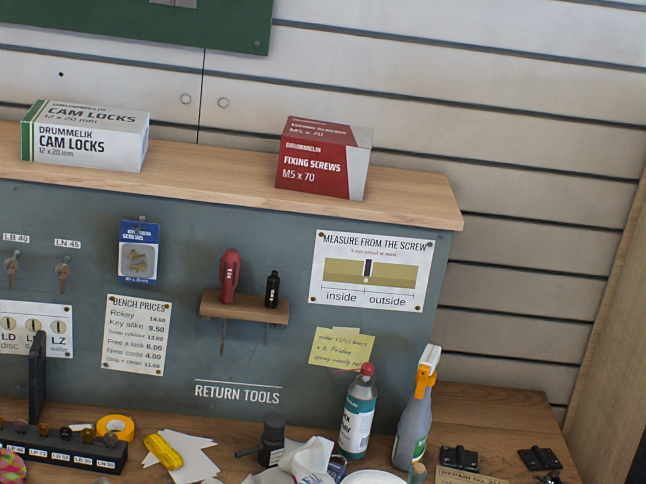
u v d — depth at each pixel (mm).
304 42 1462
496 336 1718
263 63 1476
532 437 1630
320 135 1386
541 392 1767
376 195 1431
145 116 1429
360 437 1481
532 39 1466
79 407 1532
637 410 1511
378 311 1466
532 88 1502
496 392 1746
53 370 1507
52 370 1507
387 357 1506
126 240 1372
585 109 1520
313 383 1527
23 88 1488
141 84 1488
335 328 1477
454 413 1664
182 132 1527
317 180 1390
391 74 1488
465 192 1584
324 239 1405
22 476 1345
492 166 1564
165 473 1414
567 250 1639
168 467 1416
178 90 1494
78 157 1366
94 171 1365
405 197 1440
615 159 1561
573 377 1763
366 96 1504
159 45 1460
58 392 1527
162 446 1437
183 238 1402
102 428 1458
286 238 1405
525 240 1628
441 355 1735
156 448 1434
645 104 1518
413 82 1494
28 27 1444
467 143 1544
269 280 1390
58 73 1478
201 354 1498
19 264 1417
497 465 1544
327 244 1409
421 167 1562
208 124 1521
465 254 1639
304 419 1560
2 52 1461
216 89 1494
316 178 1389
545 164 1563
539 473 1539
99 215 1382
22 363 1500
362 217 1377
